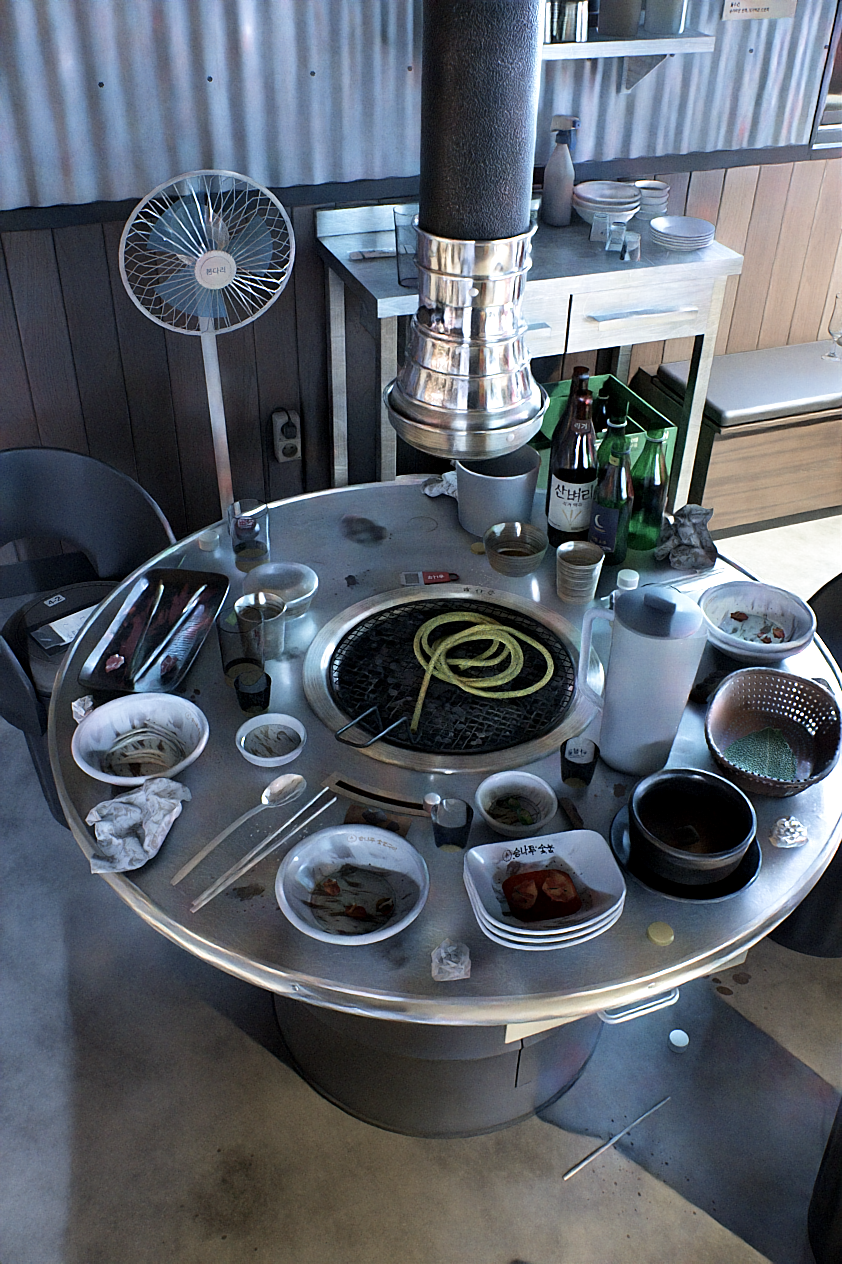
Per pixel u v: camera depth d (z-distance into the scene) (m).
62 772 1.420
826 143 3.110
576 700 1.555
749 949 2.083
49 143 2.395
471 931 1.233
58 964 2.025
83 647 1.628
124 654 1.606
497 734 1.555
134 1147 1.755
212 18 2.369
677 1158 1.759
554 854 1.270
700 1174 1.739
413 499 1.990
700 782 1.334
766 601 1.686
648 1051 1.908
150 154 2.468
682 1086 1.858
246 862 1.306
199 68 2.413
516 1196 1.706
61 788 1.389
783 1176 1.739
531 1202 1.699
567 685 1.594
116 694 1.544
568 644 1.654
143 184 2.499
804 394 3.028
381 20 2.487
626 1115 1.815
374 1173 1.730
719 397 3.002
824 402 3.025
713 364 3.179
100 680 1.556
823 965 2.058
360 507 1.964
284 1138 1.772
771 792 1.390
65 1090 1.830
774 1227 1.676
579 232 2.755
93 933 2.082
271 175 2.596
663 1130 1.795
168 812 1.314
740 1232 1.669
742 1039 1.931
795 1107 1.832
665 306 2.641
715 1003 1.988
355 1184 1.715
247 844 1.329
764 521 3.266
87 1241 1.640
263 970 1.193
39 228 2.468
